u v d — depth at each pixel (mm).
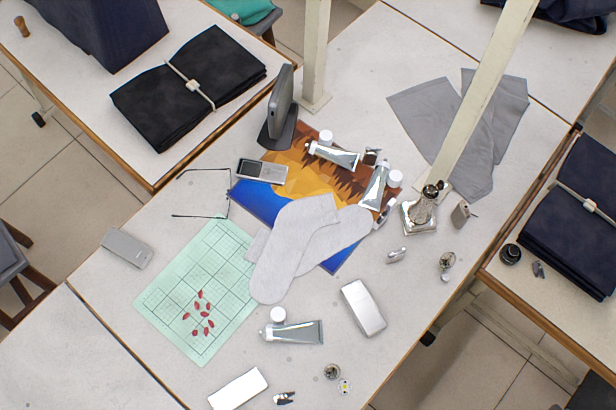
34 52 1513
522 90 1458
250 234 1257
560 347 1870
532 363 1846
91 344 1134
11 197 2128
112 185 2158
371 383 1107
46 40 1534
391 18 1574
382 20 1569
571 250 1175
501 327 1866
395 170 1298
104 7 1275
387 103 1430
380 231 1264
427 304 1185
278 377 1112
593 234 1194
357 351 1138
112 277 1205
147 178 1321
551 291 1197
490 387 1810
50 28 1557
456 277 1214
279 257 1215
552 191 1256
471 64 1499
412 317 1172
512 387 1809
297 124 1394
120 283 1199
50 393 1082
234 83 1401
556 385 1807
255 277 1200
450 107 1424
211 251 1234
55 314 1162
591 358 1124
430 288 1202
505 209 1292
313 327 1148
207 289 1194
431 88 1453
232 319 1164
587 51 1541
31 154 2223
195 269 1214
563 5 1503
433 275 1216
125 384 1098
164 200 1294
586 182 1265
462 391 1806
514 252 1202
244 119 1402
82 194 2138
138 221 1269
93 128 1388
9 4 1614
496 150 1362
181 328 1153
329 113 1413
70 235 2056
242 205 1289
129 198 2132
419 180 1320
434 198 1146
